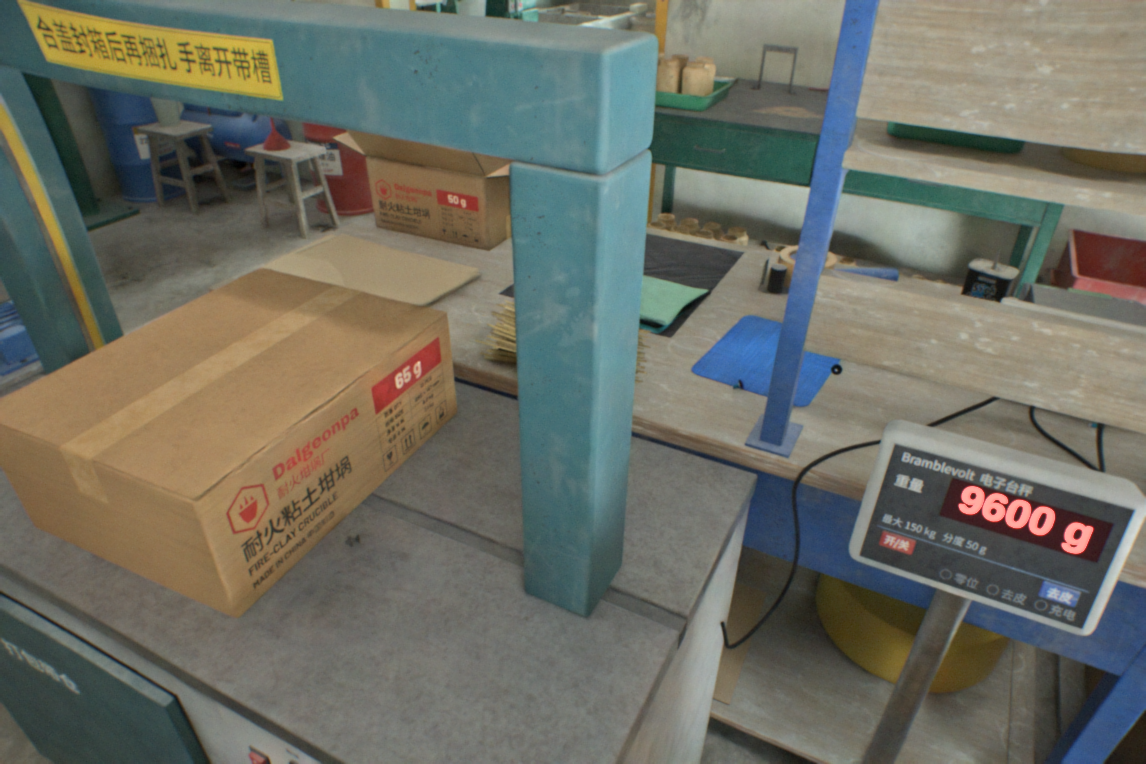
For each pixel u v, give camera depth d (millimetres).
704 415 1057
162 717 855
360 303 1003
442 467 980
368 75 557
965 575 783
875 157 763
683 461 1001
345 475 873
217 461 720
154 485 694
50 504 814
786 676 1432
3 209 898
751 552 1701
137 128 3706
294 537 817
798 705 1381
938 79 710
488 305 1331
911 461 780
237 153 4024
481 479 961
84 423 765
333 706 690
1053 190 705
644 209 594
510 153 536
